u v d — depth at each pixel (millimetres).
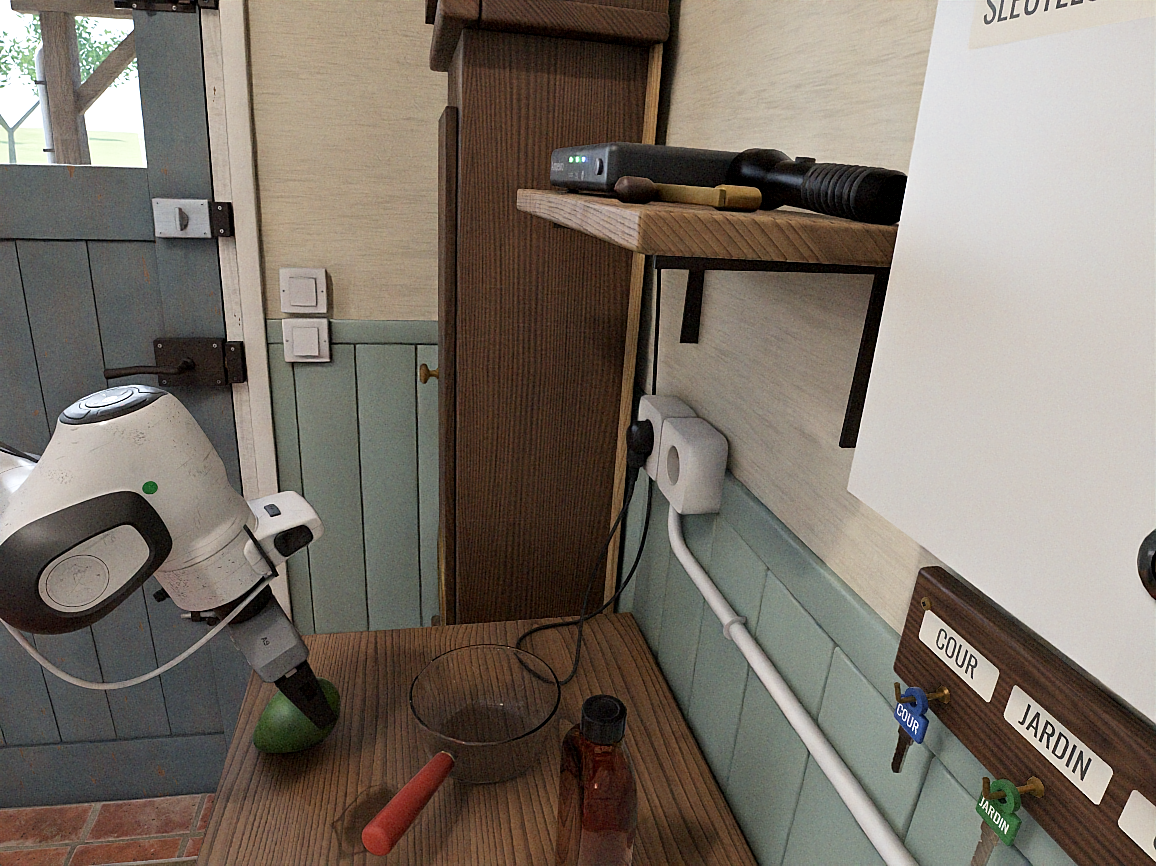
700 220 350
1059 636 248
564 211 512
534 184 855
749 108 654
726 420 721
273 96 1154
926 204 312
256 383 1288
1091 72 229
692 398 807
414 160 1238
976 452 287
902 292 330
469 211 850
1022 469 264
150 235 1176
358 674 815
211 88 1122
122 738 1499
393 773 681
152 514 489
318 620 1495
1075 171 237
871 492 356
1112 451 227
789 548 583
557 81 821
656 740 747
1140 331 217
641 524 971
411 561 1495
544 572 1046
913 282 322
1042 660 325
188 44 1093
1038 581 257
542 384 945
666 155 511
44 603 442
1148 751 271
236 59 1106
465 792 666
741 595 673
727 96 702
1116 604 226
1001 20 265
